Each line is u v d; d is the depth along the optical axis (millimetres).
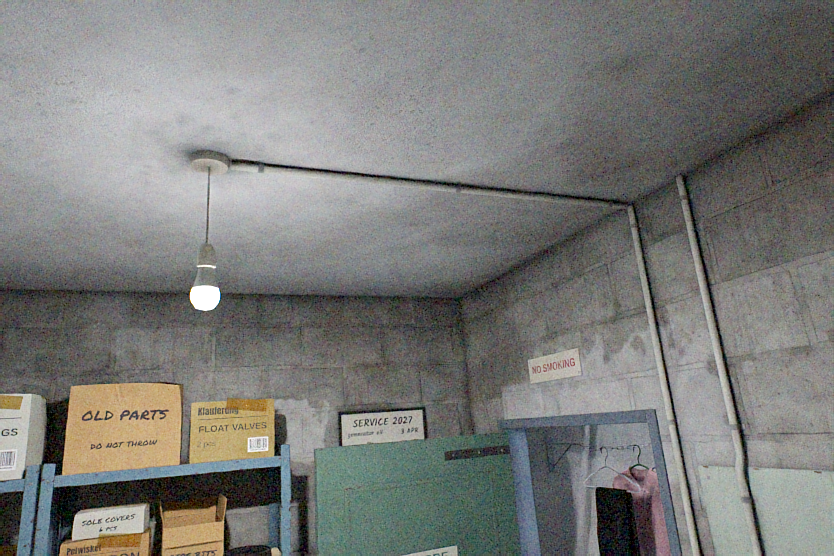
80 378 2206
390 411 2629
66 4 820
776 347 1322
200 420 2002
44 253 1834
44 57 926
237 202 1551
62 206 1493
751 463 1373
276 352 2519
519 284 2402
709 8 928
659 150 1428
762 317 1358
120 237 1744
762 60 1082
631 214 1759
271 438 2066
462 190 1538
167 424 1954
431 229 1882
